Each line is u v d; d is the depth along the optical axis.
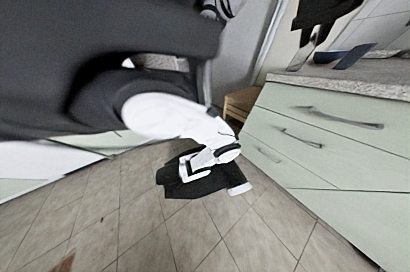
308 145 0.316
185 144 1.093
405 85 0.156
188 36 0.067
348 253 0.461
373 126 0.212
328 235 0.507
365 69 0.251
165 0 0.058
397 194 0.239
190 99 0.120
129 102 0.083
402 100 0.164
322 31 0.207
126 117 0.086
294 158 0.425
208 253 0.490
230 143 0.314
